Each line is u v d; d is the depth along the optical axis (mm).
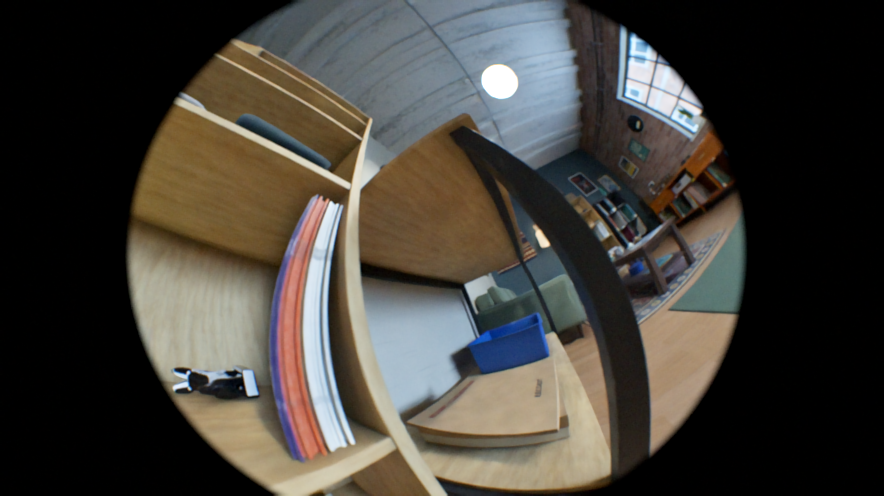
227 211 116
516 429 110
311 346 91
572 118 1658
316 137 293
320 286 141
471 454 105
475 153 185
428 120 1692
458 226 529
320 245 156
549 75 854
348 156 374
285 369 57
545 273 2507
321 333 108
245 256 218
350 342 114
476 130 236
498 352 615
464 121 215
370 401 83
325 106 339
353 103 1139
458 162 303
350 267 152
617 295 66
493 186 356
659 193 790
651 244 434
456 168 317
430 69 962
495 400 238
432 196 378
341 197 226
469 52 718
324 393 68
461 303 1237
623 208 1565
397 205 372
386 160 1655
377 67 765
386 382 392
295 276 114
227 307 132
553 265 2458
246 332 150
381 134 1713
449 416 214
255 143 77
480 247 734
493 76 763
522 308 1068
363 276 561
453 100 1479
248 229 174
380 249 520
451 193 385
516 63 786
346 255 156
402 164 275
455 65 926
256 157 94
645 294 503
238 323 142
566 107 1398
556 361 408
